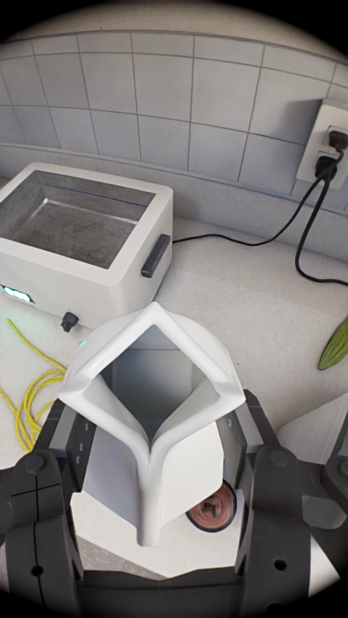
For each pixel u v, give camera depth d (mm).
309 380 421
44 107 513
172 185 556
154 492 91
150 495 90
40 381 430
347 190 437
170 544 317
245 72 355
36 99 502
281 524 52
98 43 381
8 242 358
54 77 452
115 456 111
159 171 542
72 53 406
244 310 489
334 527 69
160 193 402
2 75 472
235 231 590
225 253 558
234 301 499
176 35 341
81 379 88
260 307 491
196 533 323
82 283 336
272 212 520
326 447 203
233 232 589
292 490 64
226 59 349
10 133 597
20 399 415
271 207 512
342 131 339
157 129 479
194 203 573
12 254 347
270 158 448
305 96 350
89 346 100
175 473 108
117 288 326
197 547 315
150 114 460
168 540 320
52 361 440
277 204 502
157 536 90
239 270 535
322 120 341
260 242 572
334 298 498
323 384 417
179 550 314
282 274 528
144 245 360
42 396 417
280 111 381
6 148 626
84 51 398
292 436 299
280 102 371
